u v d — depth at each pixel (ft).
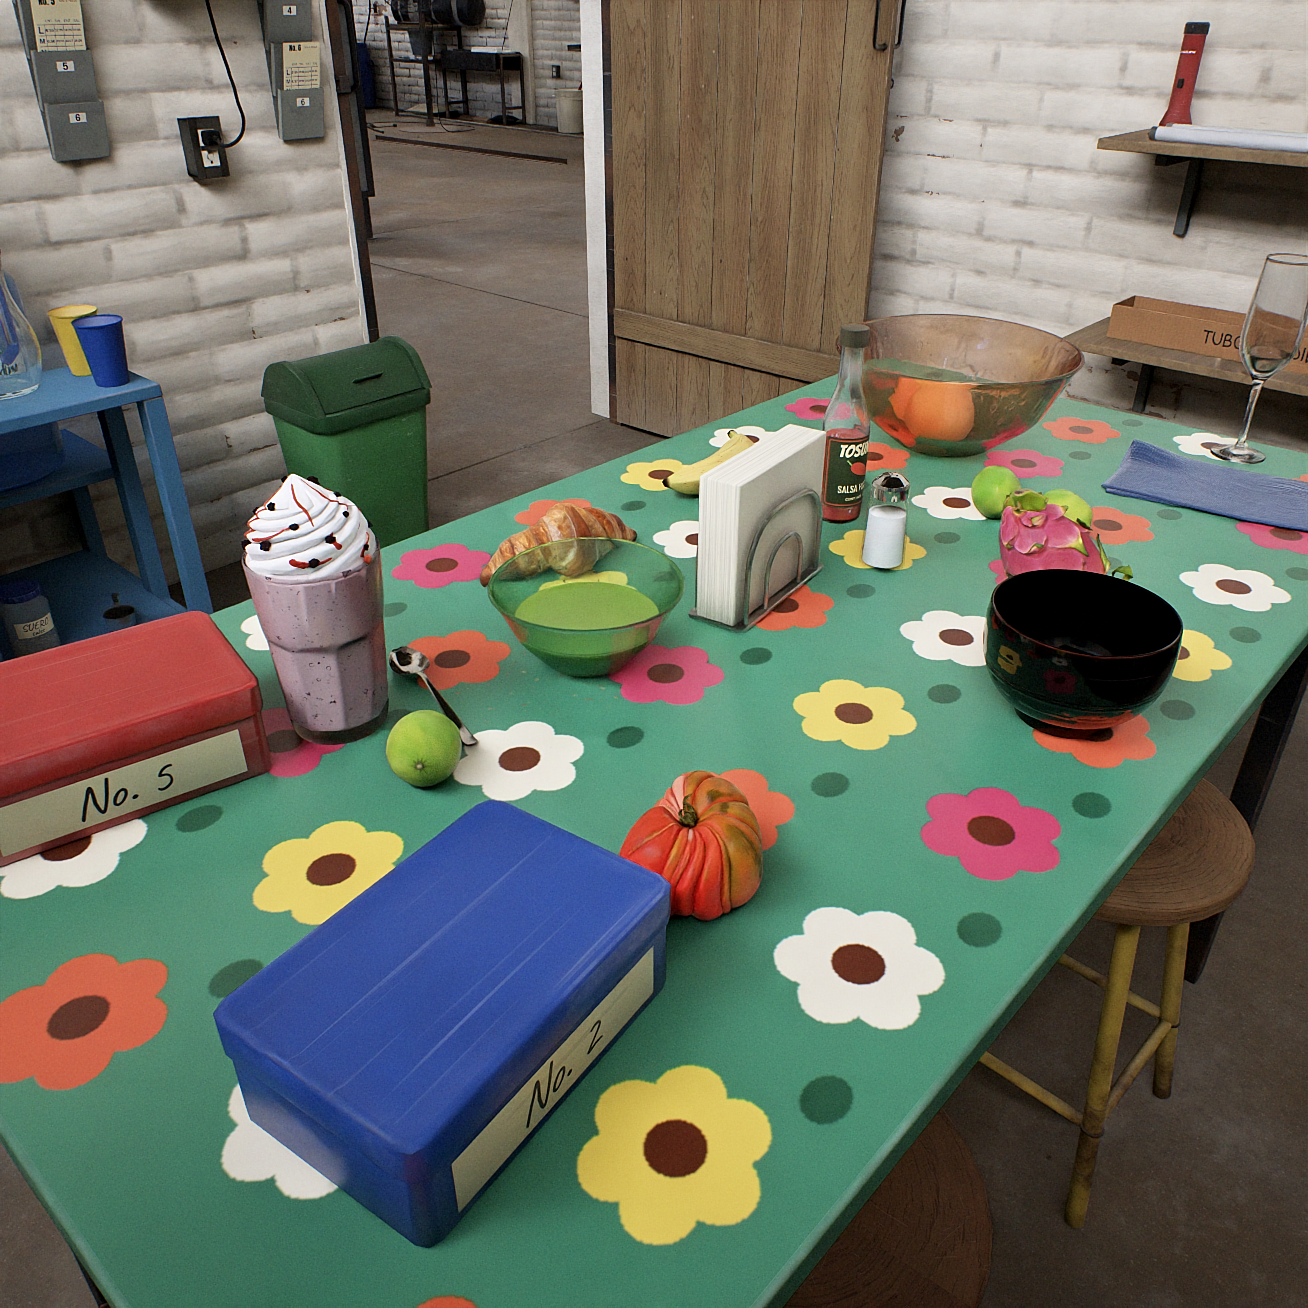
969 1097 4.586
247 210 7.874
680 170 9.746
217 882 2.131
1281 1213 4.158
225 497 8.551
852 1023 1.848
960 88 8.599
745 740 2.543
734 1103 1.714
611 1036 1.783
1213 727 2.599
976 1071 4.696
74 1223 1.544
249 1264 1.494
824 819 2.302
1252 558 3.376
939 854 2.211
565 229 21.053
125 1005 1.872
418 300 16.213
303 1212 1.558
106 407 5.981
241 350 8.214
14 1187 4.219
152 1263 1.495
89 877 2.141
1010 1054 4.773
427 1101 1.456
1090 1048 4.802
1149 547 3.439
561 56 35.391
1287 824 6.103
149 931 2.019
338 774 2.425
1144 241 8.119
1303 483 3.877
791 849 2.222
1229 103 7.436
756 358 9.945
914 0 8.586
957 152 8.801
